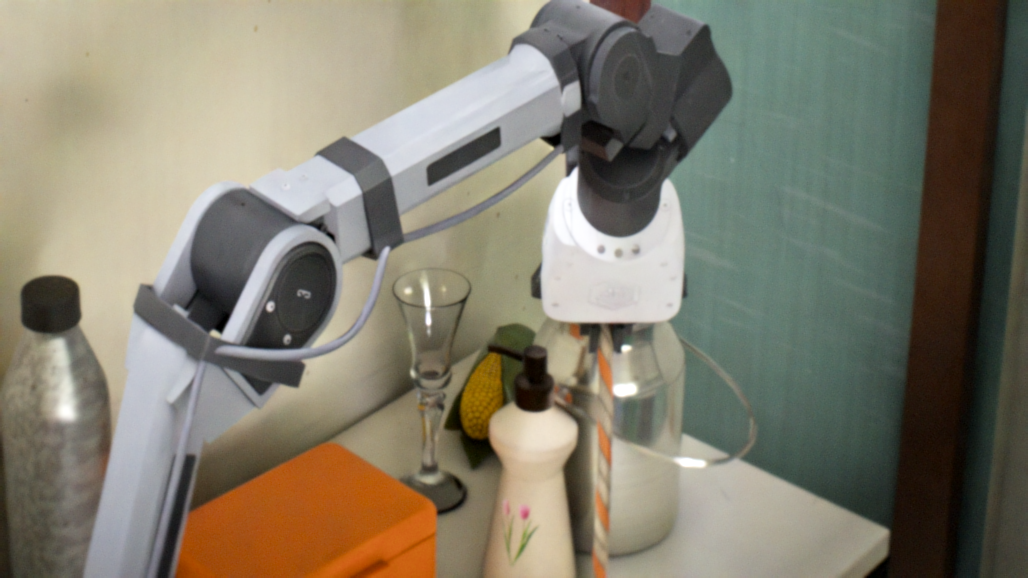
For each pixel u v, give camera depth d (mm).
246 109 1749
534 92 1362
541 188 2074
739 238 3340
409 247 1940
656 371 1704
